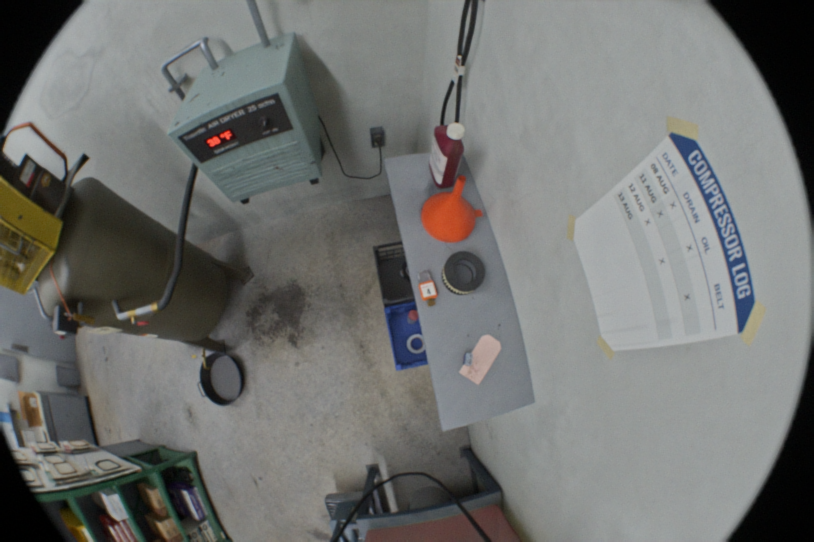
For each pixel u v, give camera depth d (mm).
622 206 248
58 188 232
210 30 432
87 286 449
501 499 867
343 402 1492
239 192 817
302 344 1583
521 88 374
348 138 1229
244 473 1334
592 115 244
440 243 692
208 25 408
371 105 1043
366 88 940
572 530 328
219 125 514
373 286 1673
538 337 548
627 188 230
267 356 1561
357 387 1516
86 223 410
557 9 180
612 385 303
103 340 1545
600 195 286
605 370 322
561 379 460
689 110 93
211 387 1475
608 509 240
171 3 225
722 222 99
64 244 331
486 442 1066
